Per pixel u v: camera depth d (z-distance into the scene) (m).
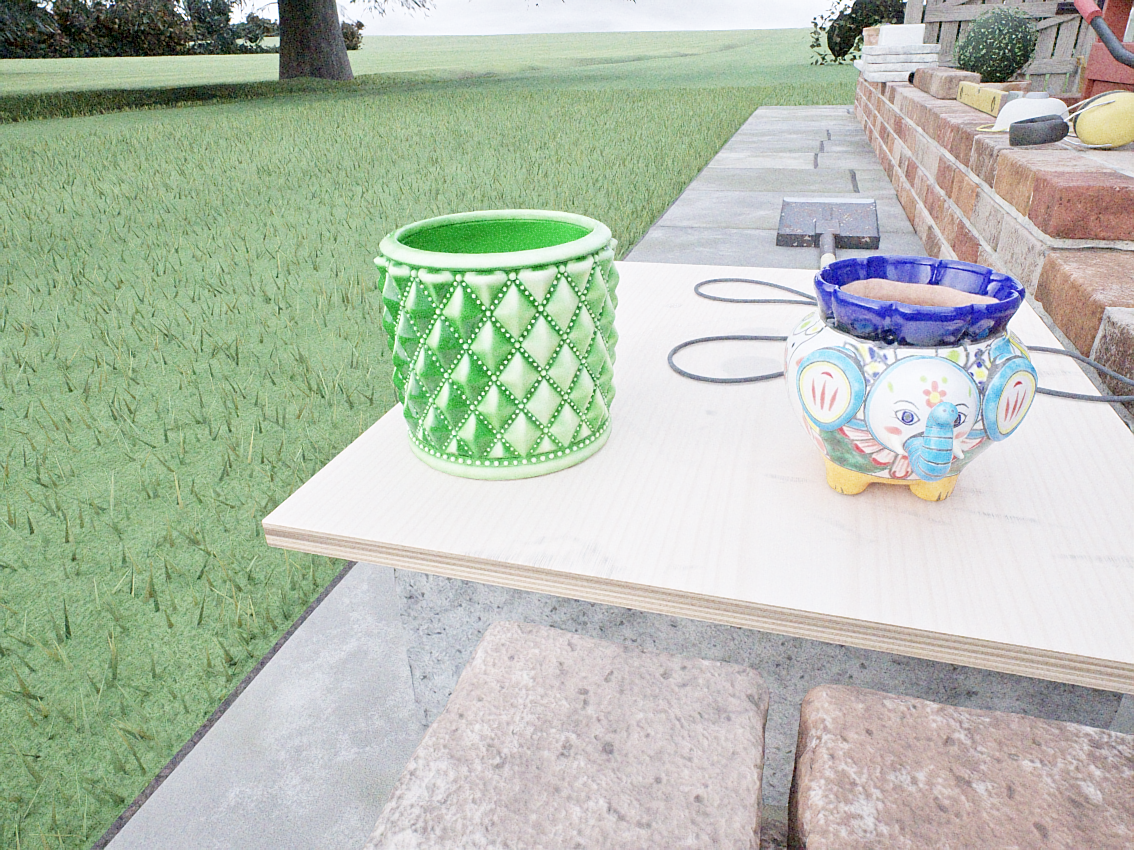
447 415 0.439
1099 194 0.914
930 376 0.349
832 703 0.237
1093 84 2.375
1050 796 0.206
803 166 3.135
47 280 1.877
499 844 0.199
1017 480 0.438
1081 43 4.950
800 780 0.219
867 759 0.218
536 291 0.405
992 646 0.325
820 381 0.386
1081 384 0.554
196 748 0.570
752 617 0.355
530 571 0.383
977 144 1.398
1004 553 0.377
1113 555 0.372
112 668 0.674
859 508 0.417
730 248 1.913
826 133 4.274
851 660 0.437
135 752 0.571
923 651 0.336
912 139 2.271
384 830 0.205
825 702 0.237
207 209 2.592
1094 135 1.166
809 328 0.412
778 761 0.489
